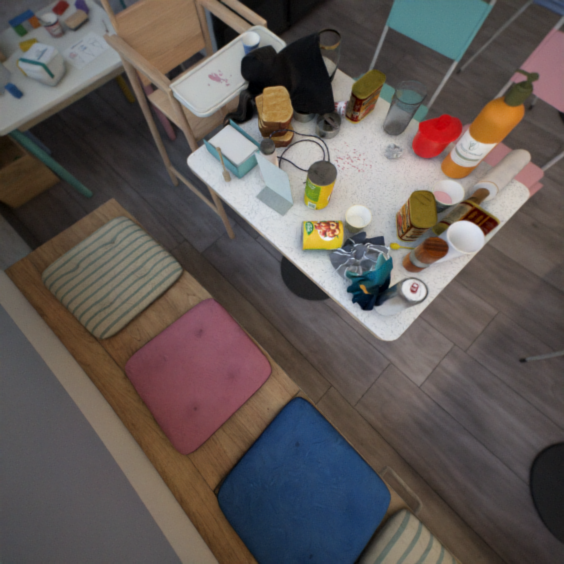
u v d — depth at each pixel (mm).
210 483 780
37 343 819
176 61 1072
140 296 913
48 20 1270
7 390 591
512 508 1126
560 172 1608
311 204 698
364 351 1314
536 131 1701
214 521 754
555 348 1311
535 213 1531
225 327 873
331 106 779
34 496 479
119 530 544
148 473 759
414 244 678
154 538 587
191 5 990
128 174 1668
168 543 603
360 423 1219
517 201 708
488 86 1820
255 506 729
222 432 816
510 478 1156
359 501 727
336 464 750
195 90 811
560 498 1113
